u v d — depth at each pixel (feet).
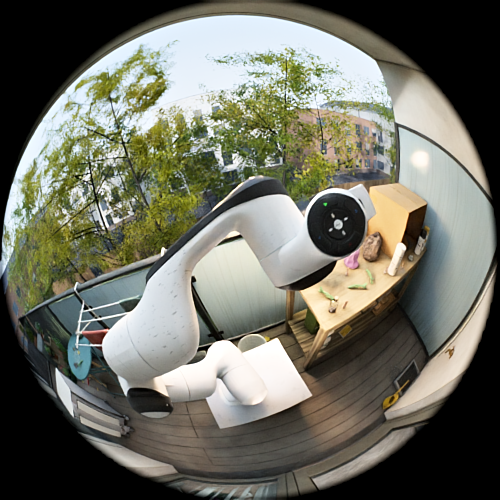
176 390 0.998
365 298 2.522
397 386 2.255
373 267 2.970
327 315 2.479
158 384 0.779
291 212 0.828
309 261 0.708
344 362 3.934
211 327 4.334
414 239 3.242
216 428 2.832
